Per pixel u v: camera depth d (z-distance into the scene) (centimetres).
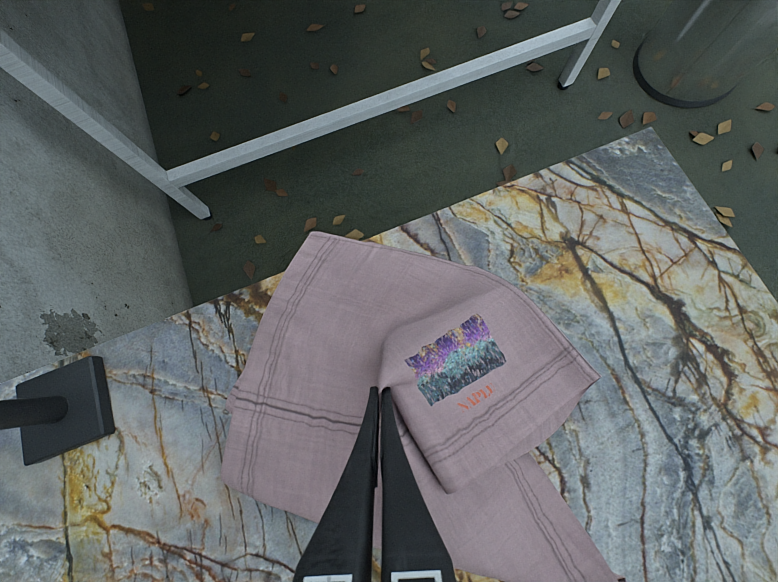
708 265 24.5
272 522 22.6
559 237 25.8
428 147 108.9
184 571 22.3
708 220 25.2
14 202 58.2
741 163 100.2
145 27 129.8
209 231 107.5
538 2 119.2
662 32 97.6
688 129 103.9
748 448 21.6
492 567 19.1
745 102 104.7
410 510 10.3
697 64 93.7
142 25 130.1
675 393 22.7
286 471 21.7
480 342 21.2
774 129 101.9
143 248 88.8
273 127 114.9
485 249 26.0
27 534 23.5
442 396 20.0
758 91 105.2
